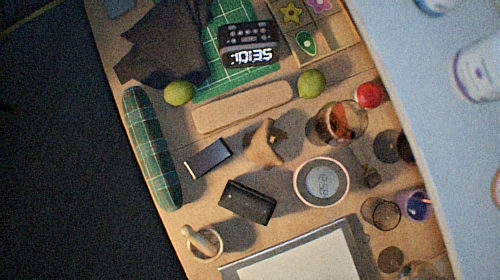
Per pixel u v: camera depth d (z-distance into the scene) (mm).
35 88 1684
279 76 822
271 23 741
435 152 403
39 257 1636
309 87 766
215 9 827
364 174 794
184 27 815
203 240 729
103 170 1664
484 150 404
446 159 403
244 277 775
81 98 1682
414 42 411
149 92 819
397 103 415
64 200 1654
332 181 731
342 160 812
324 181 738
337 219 788
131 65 815
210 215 804
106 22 828
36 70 1690
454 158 403
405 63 409
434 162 403
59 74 1689
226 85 817
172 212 804
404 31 411
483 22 413
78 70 1690
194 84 811
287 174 810
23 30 1702
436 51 410
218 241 777
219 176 809
